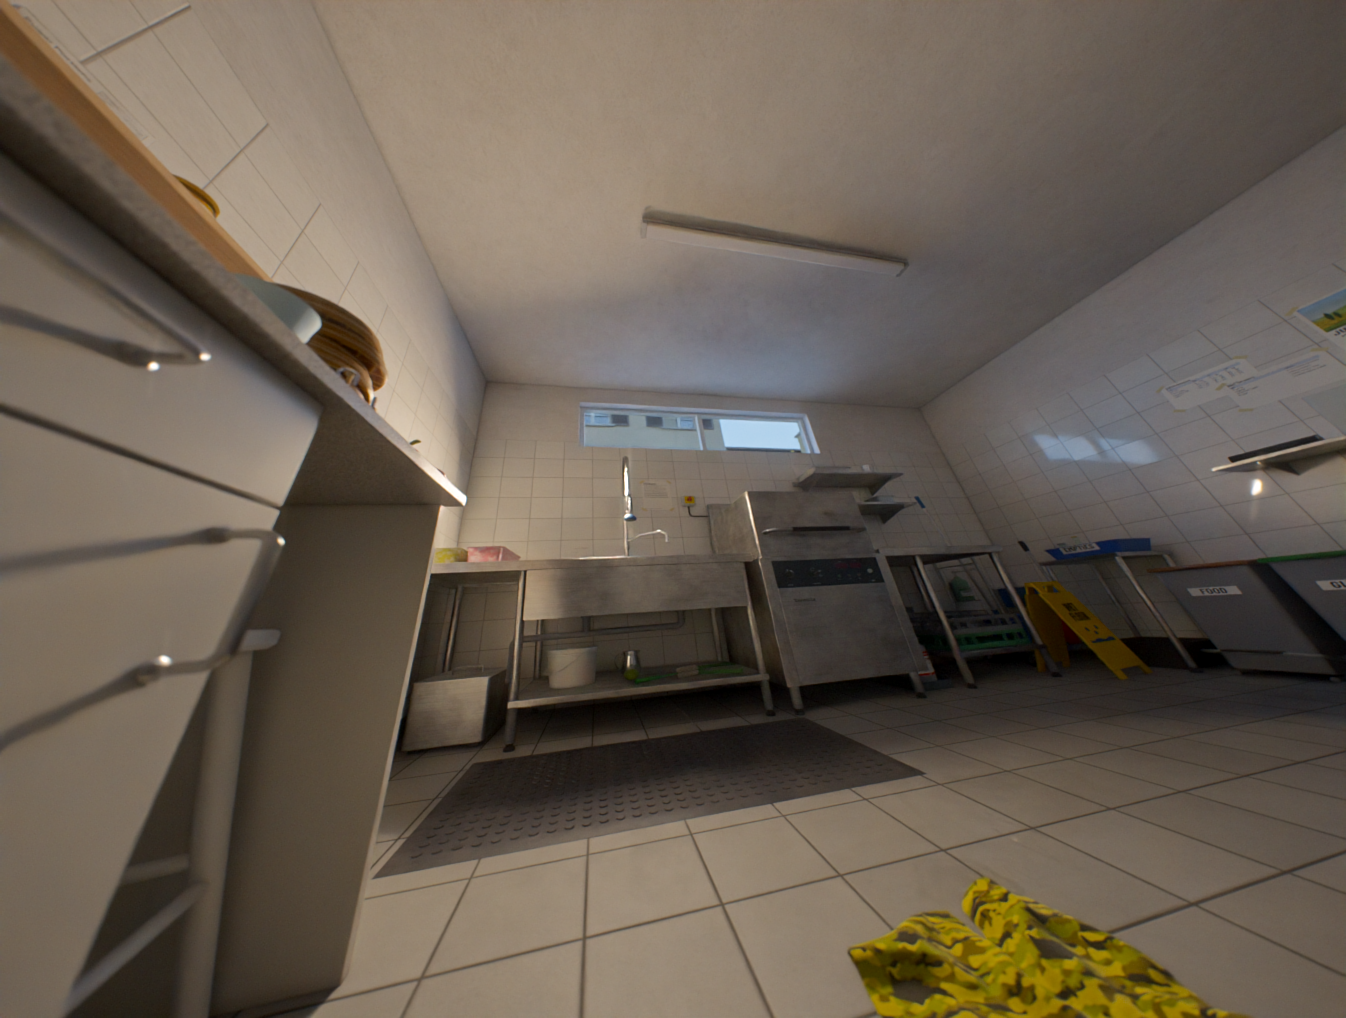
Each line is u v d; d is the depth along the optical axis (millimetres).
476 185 1585
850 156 1574
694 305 2275
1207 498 1950
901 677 1832
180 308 274
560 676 1575
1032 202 1811
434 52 1214
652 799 873
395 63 1232
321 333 533
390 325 1514
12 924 193
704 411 3175
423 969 475
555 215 1722
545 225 1762
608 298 2184
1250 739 979
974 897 501
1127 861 577
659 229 1768
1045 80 1382
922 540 2895
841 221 1838
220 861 447
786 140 1505
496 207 1672
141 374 250
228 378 309
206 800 452
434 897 603
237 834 504
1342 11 1262
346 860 511
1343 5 1249
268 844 505
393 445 523
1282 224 1730
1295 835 608
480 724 1397
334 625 639
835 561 1821
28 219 201
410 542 727
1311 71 1408
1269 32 1299
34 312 202
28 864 198
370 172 1388
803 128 1471
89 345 224
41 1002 202
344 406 427
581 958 475
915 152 1576
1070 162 1653
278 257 979
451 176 1547
